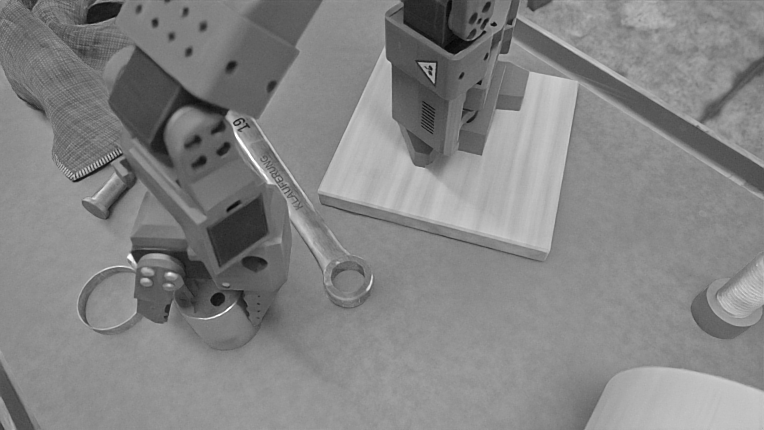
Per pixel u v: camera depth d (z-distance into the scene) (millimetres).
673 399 209
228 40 168
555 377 316
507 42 392
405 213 362
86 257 366
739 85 1618
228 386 317
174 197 205
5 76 464
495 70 401
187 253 249
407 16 290
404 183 374
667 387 214
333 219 378
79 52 432
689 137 398
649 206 378
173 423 307
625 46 1714
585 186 388
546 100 413
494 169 379
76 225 380
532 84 423
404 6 287
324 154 410
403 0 290
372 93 422
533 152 386
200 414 309
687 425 198
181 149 181
